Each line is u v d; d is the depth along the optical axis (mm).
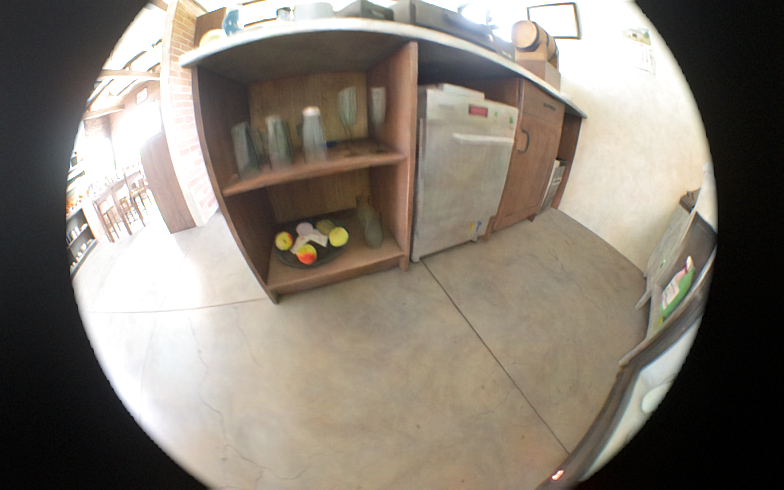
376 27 305
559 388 310
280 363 459
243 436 197
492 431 268
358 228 933
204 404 224
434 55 498
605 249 853
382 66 580
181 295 573
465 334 576
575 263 798
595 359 330
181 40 408
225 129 420
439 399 390
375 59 571
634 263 652
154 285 548
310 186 947
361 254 776
